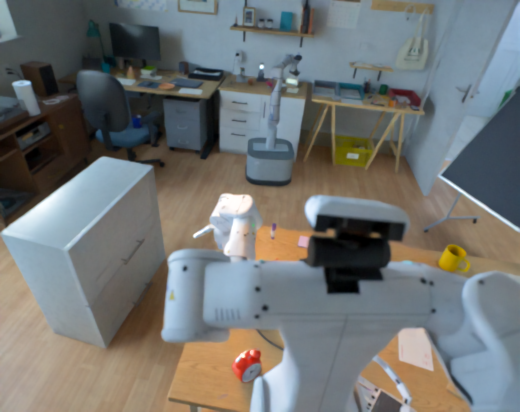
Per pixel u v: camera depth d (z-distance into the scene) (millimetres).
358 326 475
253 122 3475
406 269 495
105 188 1742
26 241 1403
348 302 462
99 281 1634
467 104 2737
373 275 476
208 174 3381
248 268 478
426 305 470
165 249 2482
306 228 2786
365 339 491
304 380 538
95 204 1627
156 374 1733
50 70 2851
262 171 3181
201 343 1099
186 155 3675
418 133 3659
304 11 3140
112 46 3507
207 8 3387
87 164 3393
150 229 2084
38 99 2799
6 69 2688
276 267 482
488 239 2818
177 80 3422
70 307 1649
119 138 2897
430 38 3254
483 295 454
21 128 2610
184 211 2867
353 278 470
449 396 1009
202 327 471
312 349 497
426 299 470
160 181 3222
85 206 1609
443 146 3026
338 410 590
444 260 1421
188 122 3472
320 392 558
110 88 2521
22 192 2690
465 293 465
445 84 3161
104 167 1911
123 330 1924
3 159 2527
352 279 471
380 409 796
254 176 3227
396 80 3527
